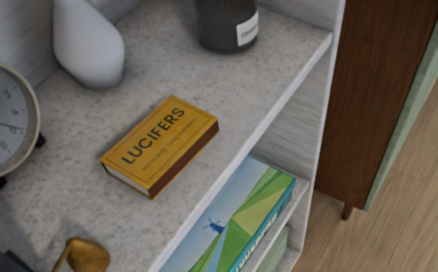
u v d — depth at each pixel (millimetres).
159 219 375
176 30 515
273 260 981
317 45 503
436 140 1422
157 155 386
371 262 1184
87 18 396
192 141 395
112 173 395
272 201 707
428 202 1292
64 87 461
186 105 419
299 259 1186
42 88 459
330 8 495
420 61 691
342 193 1086
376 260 1188
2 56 413
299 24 524
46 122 434
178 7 539
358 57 729
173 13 532
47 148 416
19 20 413
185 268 642
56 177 398
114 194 389
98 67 422
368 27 674
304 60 489
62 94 455
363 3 646
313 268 1172
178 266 644
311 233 1230
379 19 654
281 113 693
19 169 402
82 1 390
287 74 476
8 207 380
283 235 985
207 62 485
